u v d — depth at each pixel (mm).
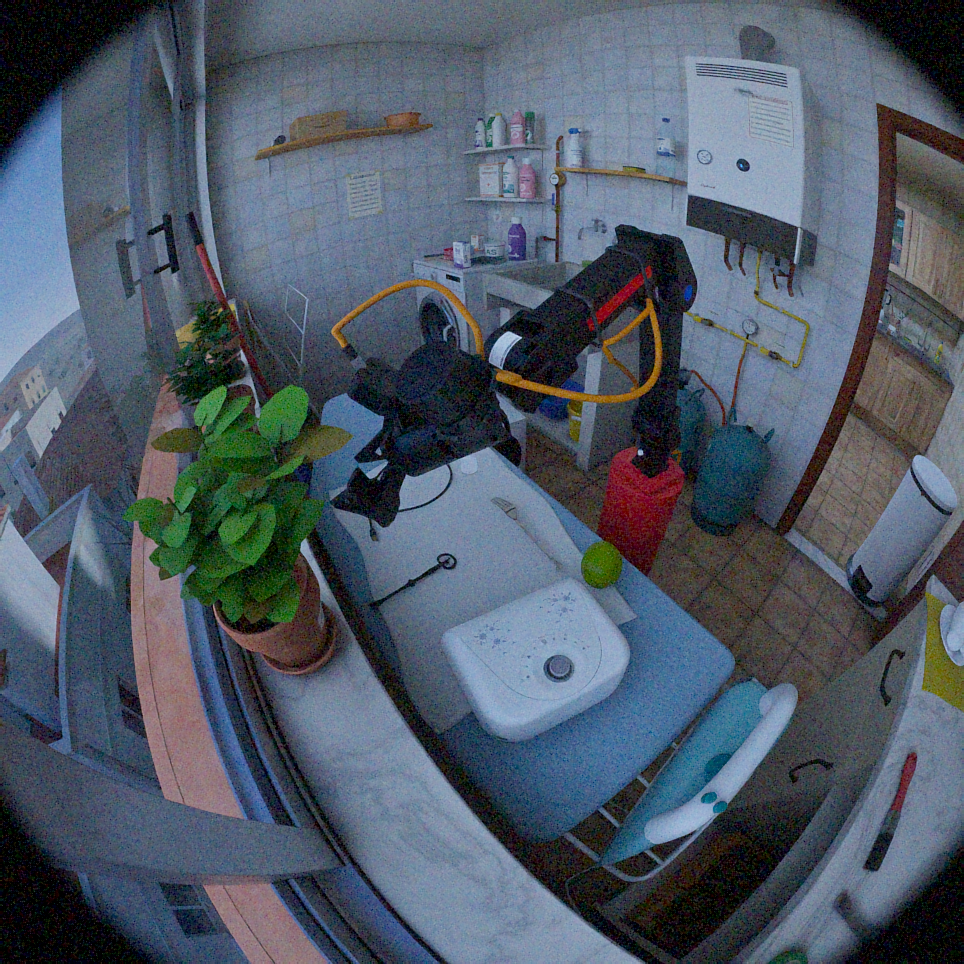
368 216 1980
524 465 1894
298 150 1441
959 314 1150
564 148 1631
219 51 546
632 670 447
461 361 320
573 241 1981
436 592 544
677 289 422
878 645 578
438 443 387
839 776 335
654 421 621
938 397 1581
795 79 390
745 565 1545
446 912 167
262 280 1825
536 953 130
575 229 1922
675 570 1562
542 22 1000
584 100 1322
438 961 119
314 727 297
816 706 717
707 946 173
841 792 317
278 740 274
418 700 426
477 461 747
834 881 119
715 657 444
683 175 1243
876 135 385
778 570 1502
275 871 113
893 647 484
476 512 653
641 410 638
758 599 1409
